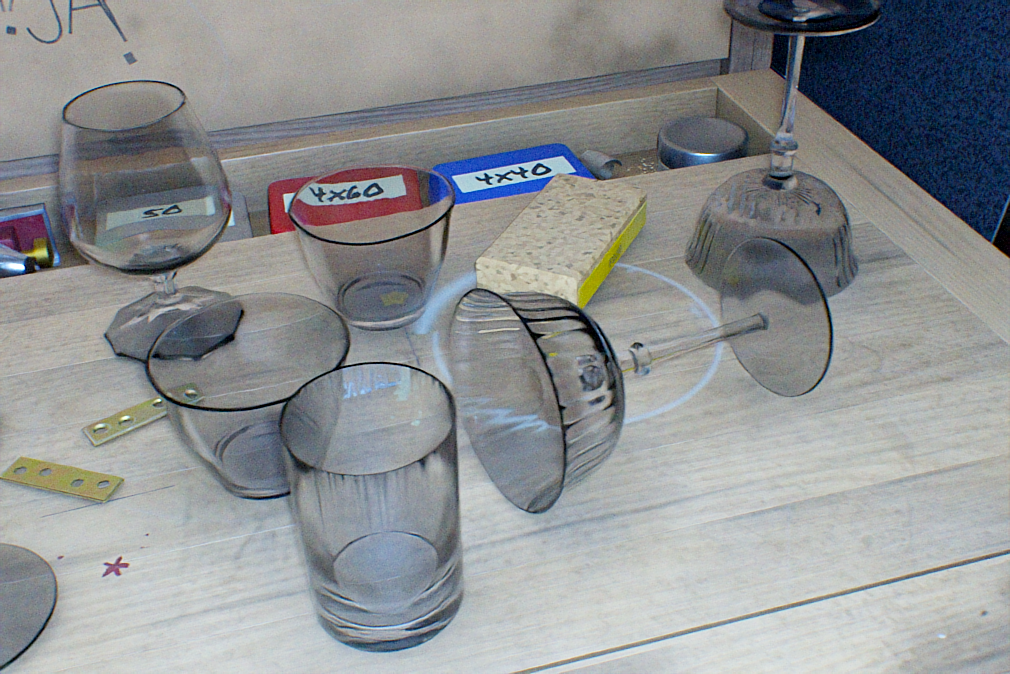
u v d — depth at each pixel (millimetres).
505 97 957
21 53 823
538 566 508
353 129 888
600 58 947
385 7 875
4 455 583
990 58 1716
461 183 840
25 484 561
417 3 880
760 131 873
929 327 646
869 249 717
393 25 885
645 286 691
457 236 748
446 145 894
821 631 473
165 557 521
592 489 547
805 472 552
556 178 751
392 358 640
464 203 784
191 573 512
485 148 904
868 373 614
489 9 898
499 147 907
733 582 497
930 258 706
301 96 896
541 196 731
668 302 676
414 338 655
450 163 868
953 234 728
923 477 546
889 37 1950
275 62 876
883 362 621
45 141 862
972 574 496
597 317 666
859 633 472
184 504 549
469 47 911
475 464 565
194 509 546
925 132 1868
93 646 480
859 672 456
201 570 513
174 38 846
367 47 889
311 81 891
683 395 604
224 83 874
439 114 949
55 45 826
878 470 551
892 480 545
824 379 611
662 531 523
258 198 876
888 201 766
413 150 889
